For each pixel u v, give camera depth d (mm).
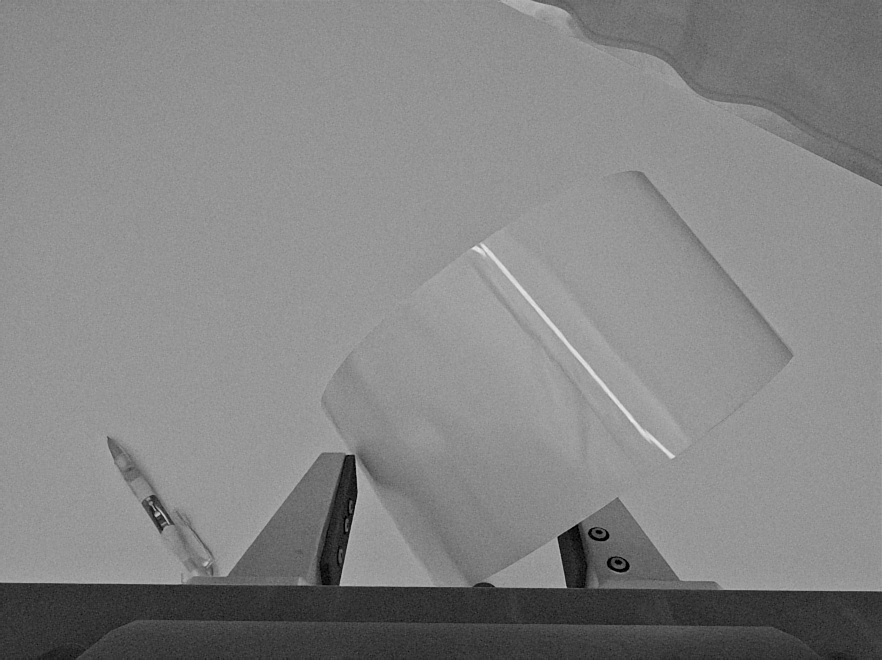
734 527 388
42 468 427
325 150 506
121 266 479
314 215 485
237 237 482
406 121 512
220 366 446
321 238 478
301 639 51
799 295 439
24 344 461
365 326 450
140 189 503
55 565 404
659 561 108
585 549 114
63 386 447
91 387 446
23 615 74
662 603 75
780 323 433
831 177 470
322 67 537
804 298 438
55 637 71
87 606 75
